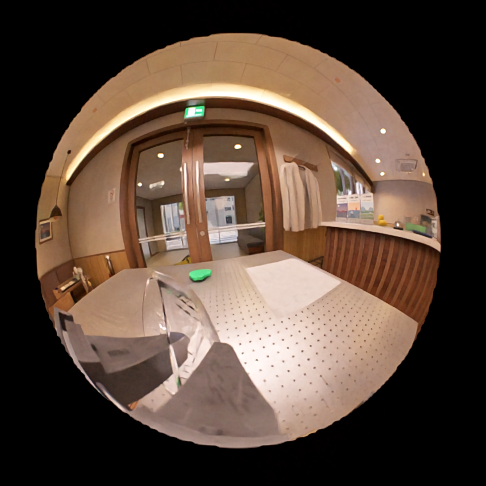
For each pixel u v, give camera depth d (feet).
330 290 0.913
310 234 3.611
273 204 3.227
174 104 1.284
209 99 1.512
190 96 1.306
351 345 0.230
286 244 3.413
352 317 0.446
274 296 1.090
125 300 0.855
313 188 2.791
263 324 0.744
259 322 0.773
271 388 0.207
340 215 1.892
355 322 0.381
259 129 2.560
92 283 1.749
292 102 1.604
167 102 1.119
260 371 0.357
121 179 1.780
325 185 3.452
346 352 0.209
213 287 1.394
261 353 0.479
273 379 0.267
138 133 1.510
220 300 1.122
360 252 1.314
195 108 1.717
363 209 1.226
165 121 1.706
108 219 1.892
